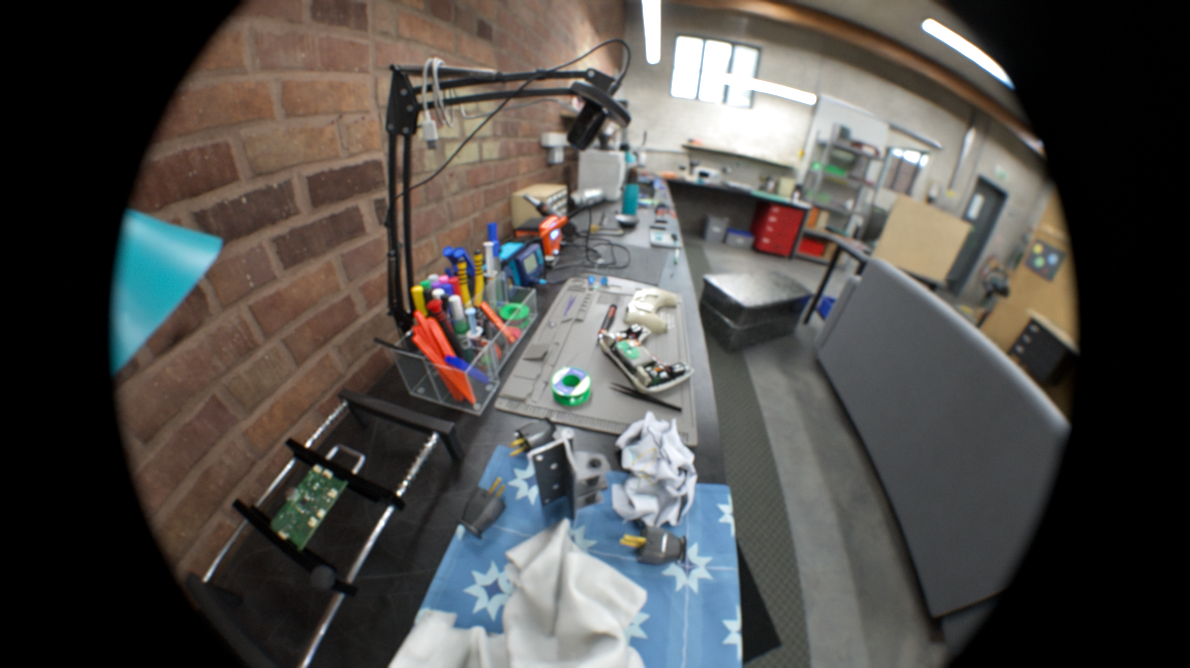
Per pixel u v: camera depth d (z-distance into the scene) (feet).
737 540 2.883
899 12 4.059
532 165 3.955
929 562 1.894
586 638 0.573
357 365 1.688
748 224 12.753
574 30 4.147
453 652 0.533
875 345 3.760
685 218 13.276
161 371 0.551
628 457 1.072
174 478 0.562
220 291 0.789
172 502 0.531
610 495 1.060
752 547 2.801
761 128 10.222
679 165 10.935
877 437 3.376
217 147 0.620
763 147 10.654
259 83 0.676
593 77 0.983
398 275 1.365
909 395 2.937
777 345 6.133
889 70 7.127
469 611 0.687
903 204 3.865
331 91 1.043
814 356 5.871
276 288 1.069
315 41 0.826
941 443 2.276
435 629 0.516
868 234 15.791
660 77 9.925
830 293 8.947
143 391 0.473
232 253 0.817
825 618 2.041
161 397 0.547
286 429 1.173
